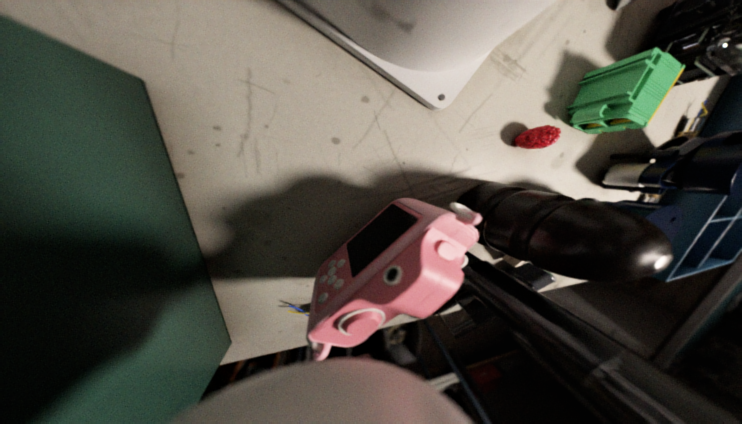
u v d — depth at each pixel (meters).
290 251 0.115
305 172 0.102
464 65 0.100
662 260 0.067
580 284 1.435
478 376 1.613
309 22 0.081
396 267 0.065
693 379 1.106
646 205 0.117
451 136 0.119
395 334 1.125
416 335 1.079
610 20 0.122
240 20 0.076
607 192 0.187
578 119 0.129
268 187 0.100
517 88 0.120
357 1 0.064
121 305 0.060
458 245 0.078
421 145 0.115
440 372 1.856
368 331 0.074
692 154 0.142
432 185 0.127
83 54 0.054
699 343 0.904
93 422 0.052
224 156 0.090
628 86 0.111
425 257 0.063
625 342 0.993
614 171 0.159
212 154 0.088
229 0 0.073
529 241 0.089
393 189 0.120
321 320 0.072
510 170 0.142
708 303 0.752
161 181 0.076
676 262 0.215
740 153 0.122
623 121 0.126
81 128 0.052
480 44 0.079
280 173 0.099
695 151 0.142
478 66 0.103
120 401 0.059
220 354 0.108
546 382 1.697
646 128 0.170
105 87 0.058
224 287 0.111
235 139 0.089
